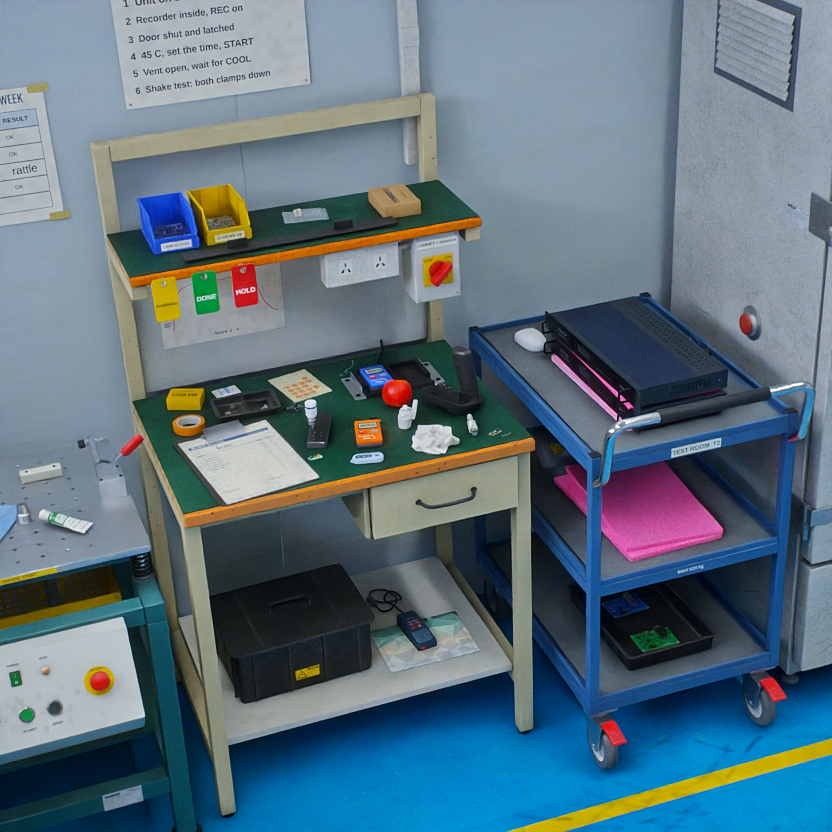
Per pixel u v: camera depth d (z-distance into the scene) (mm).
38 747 3213
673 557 3617
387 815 3683
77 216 3558
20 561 3272
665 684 3741
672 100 3944
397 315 3896
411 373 3773
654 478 3880
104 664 3246
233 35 3491
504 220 3933
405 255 3571
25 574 3233
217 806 3738
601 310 3785
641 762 3803
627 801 3688
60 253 3583
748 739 3860
